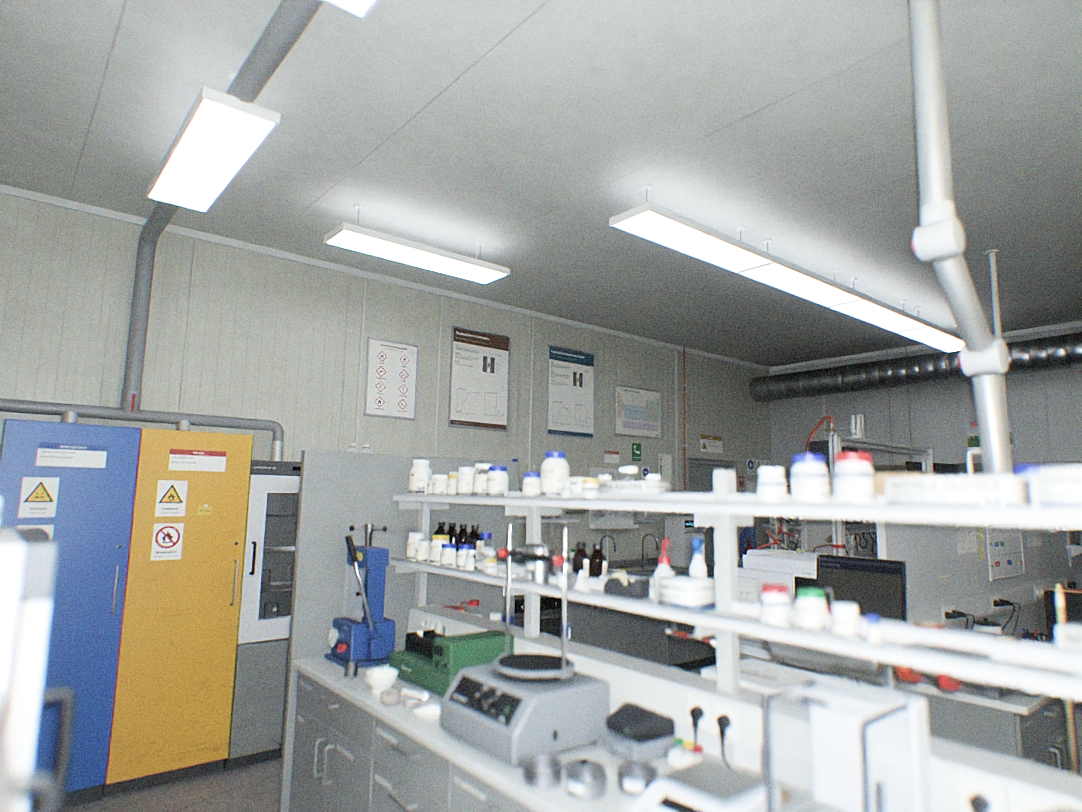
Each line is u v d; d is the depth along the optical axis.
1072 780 1.336
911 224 4.239
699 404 7.929
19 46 2.680
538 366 6.407
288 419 4.860
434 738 1.986
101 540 3.579
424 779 2.045
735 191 3.829
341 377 5.145
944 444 7.214
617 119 3.120
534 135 3.272
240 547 4.014
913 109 2.997
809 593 1.627
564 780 1.710
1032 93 2.864
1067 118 3.044
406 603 3.257
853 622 1.544
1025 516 1.277
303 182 3.817
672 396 7.628
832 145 3.313
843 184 3.720
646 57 2.676
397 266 5.206
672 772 1.562
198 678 3.809
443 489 3.010
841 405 8.136
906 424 7.535
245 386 4.692
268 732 4.017
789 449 8.607
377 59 2.720
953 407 7.183
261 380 4.765
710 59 2.681
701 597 1.905
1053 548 4.863
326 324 5.109
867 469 1.575
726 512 1.791
